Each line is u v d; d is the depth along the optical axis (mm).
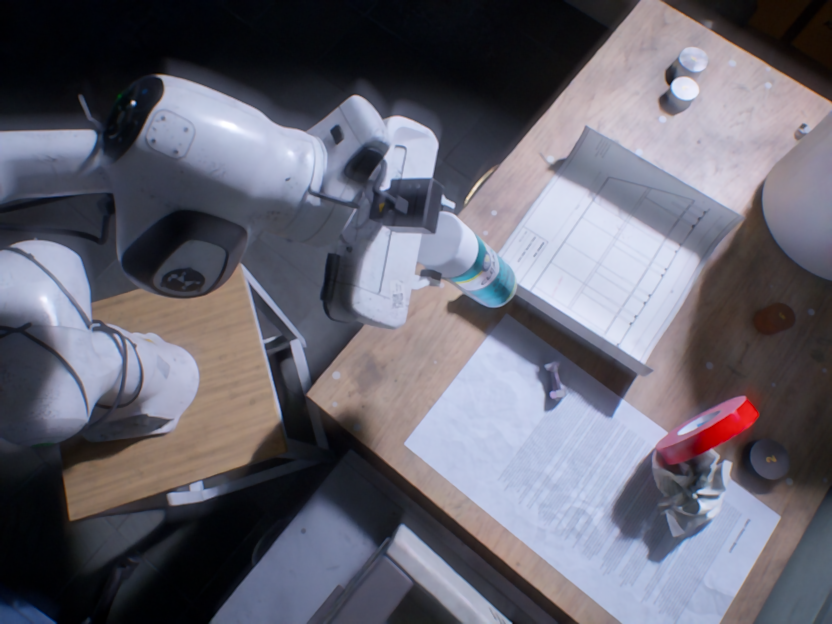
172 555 1558
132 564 1511
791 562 820
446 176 1885
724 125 1024
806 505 842
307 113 1952
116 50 2025
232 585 1537
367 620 669
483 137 1927
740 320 921
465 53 2023
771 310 884
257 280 1782
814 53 1886
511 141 1923
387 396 886
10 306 632
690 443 749
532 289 931
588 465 857
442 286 937
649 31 1081
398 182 468
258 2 2084
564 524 833
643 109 1033
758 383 893
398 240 532
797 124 1025
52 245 694
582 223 958
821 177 828
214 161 388
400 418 876
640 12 1094
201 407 998
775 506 841
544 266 945
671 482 847
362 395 886
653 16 1091
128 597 1528
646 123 1024
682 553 822
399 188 466
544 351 906
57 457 1630
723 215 922
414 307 927
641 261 939
